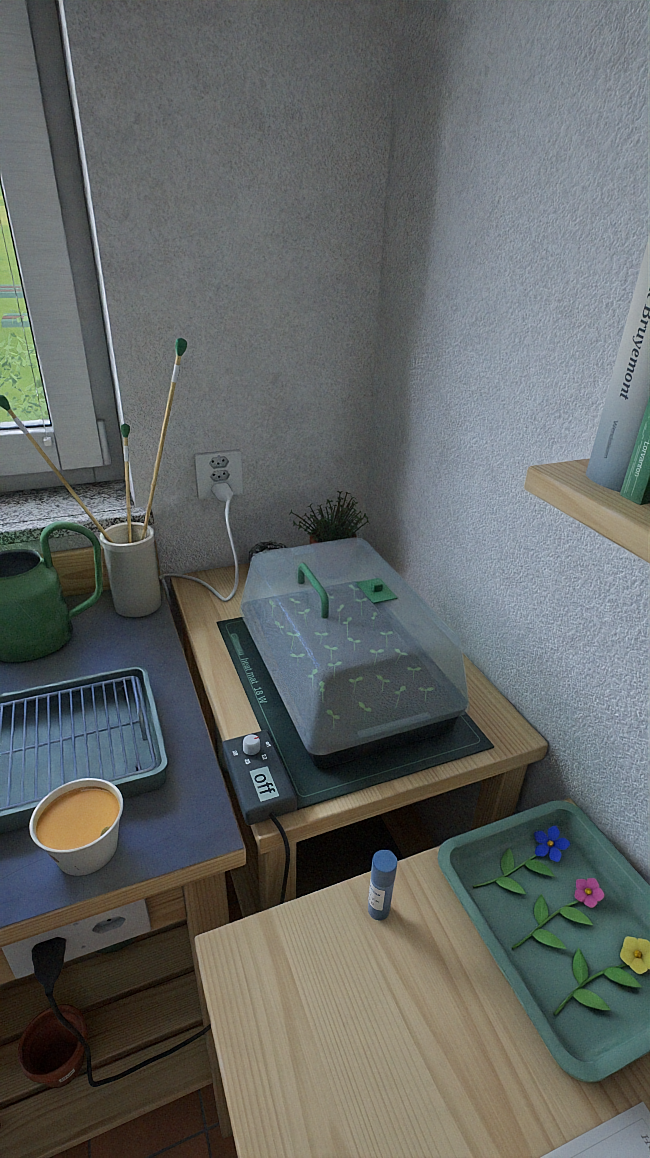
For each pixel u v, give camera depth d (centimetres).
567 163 62.7
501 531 83.5
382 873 59.3
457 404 88.1
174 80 79.6
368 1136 48.7
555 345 68.5
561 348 67.7
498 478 82.1
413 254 92.2
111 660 92.4
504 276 74.4
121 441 113.0
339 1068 52.5
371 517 122.6
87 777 69.8
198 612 104.2
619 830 72.0
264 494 114.5
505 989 58.4
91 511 103.9
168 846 65.8
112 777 73.1
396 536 113.6
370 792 72.9
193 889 70.8
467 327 82.9
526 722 84.0
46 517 101.3
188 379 98.9
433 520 100.0
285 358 103.3
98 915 65.7
